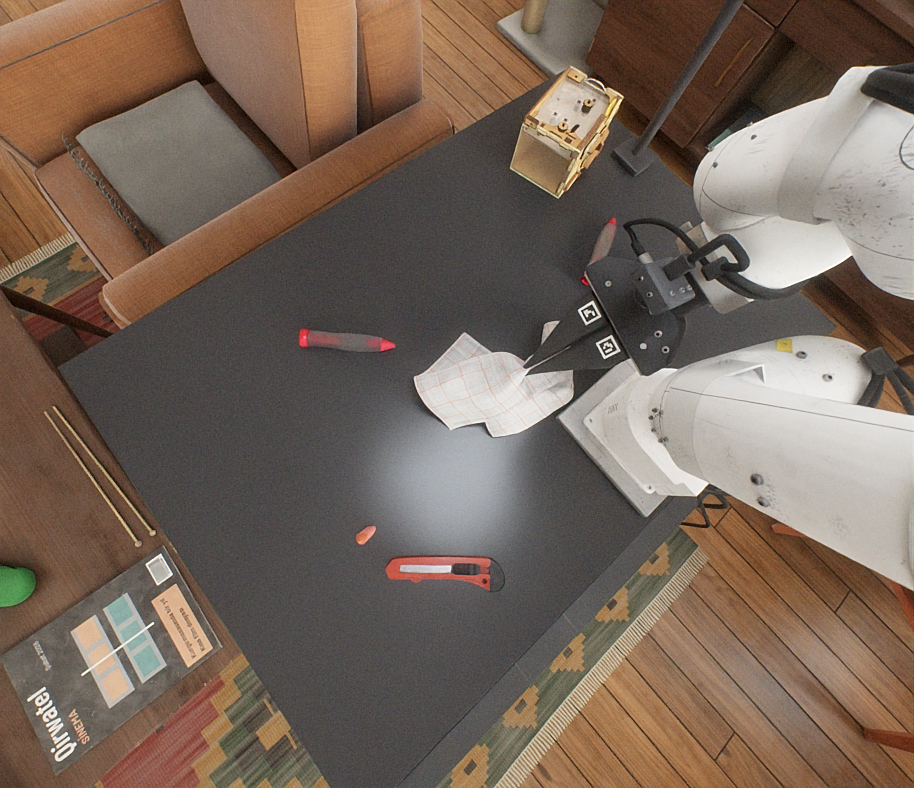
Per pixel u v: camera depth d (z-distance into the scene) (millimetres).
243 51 785
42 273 1315
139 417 513
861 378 284
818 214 225
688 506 549
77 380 518
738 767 1120
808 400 205
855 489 175
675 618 1210
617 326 382
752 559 1278
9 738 640
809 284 1586
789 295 309
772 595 1254
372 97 824
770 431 213
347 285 588
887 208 196
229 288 570
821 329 642
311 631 467
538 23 1741
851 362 287
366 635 471
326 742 440
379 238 614
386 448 530
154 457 502
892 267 218
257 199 765
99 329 1212
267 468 510
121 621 691
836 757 1149
